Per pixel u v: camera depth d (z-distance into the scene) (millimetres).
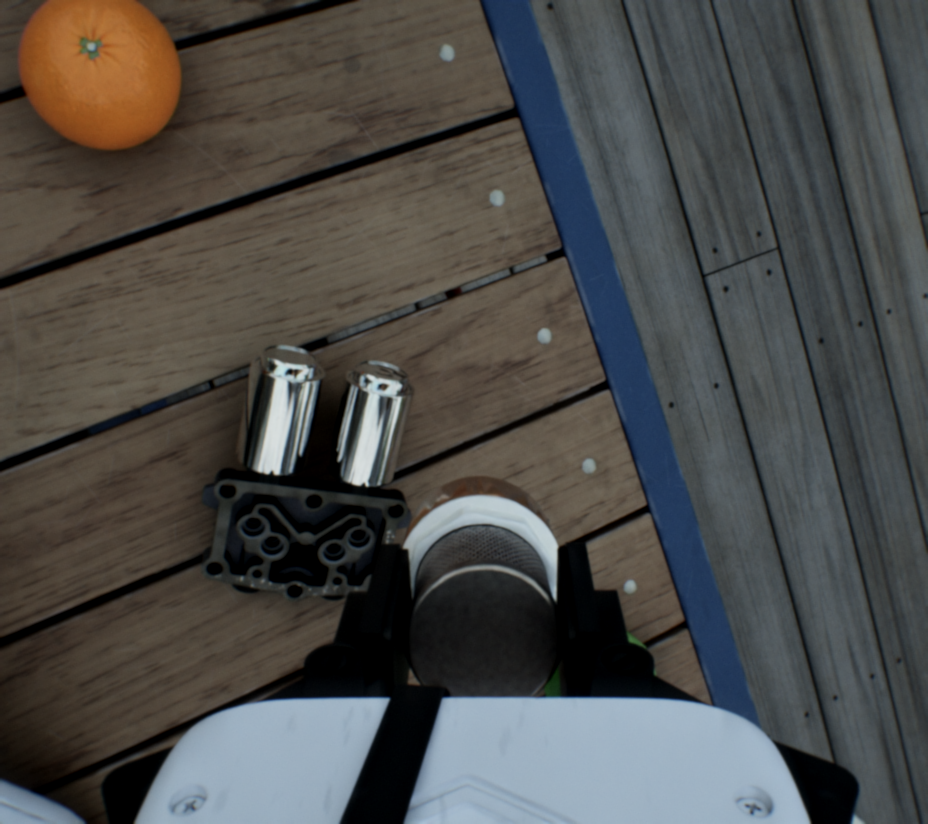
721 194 1278
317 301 386
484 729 131
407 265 397
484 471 418
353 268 390
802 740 1420
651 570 451
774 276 1319
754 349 1320
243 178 371
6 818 317
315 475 393
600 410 434
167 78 317
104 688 372
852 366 1380
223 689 389
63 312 354
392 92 388
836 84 1324
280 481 351
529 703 137
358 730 131
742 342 1312
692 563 458
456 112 398
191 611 381
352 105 383
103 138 318
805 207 1326
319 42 376
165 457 372
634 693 160
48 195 348
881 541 1432
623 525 445
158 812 118
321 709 136
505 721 133
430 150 395
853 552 1416
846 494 1400
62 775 370
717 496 1323
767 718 1393
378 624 178
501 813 115
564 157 415
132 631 374
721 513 1328
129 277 361
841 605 1419
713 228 1279
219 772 124
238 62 366
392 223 393
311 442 391
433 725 130
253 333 379
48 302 352
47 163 347
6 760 362
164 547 375
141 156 358
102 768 377
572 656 178
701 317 1286
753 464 1338
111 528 368
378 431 349
